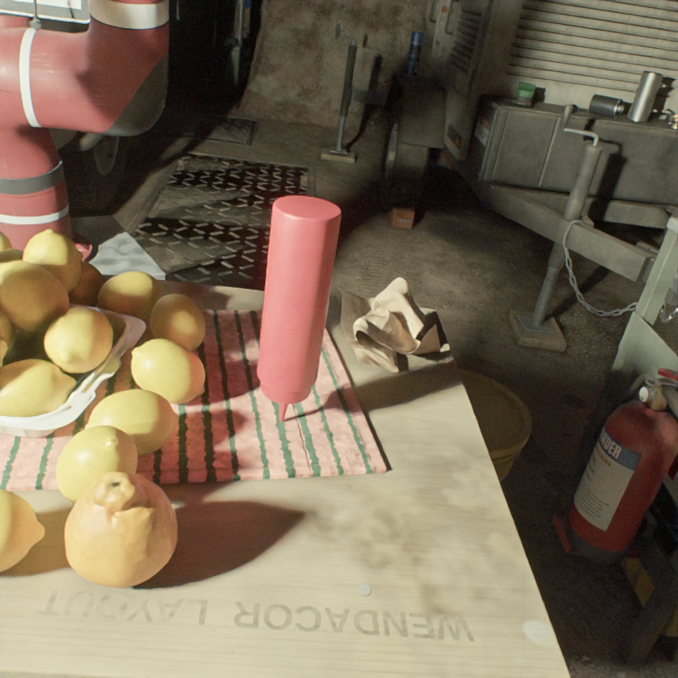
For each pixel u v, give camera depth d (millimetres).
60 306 564
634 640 1319
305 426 589
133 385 608
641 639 1300
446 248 3347
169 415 516
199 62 7801
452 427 625
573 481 1645
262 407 605
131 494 393
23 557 431
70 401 520
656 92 2616
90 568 393
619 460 1183
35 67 885
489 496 546
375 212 3705
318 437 578
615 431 1187
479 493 548
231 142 4636
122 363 637
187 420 573
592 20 2666
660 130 2567
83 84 902
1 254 692
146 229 3013
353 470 545
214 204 3441
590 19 2663
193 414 582
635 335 1425
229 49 5744
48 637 385
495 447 1309
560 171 2624
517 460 1885
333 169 4392
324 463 548
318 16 5481
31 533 411
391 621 426
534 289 3028
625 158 2606
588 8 2675
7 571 420
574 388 2286
